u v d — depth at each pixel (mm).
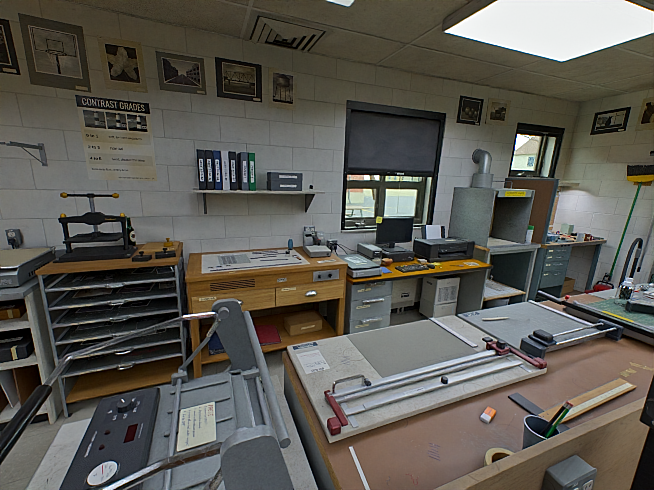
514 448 788
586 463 613
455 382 977
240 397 890
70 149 2089
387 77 2842
